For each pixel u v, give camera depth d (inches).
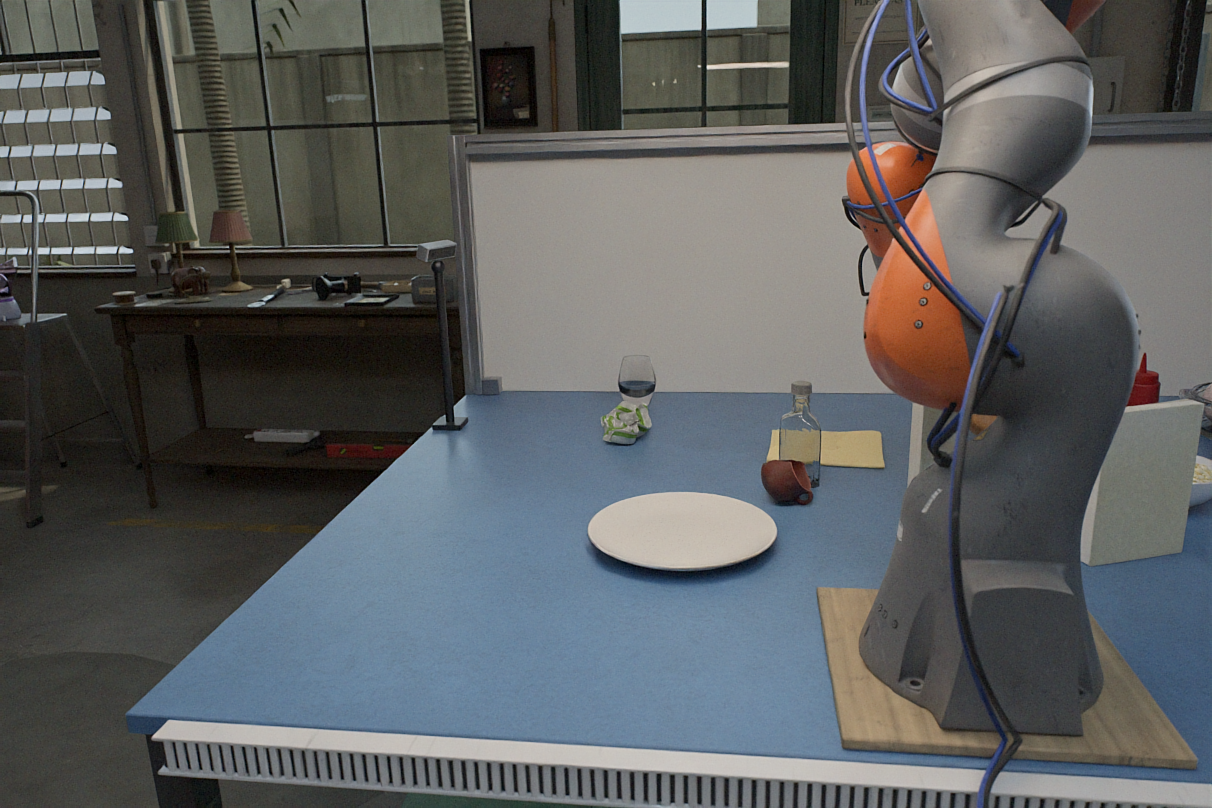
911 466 57.84
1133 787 32.24
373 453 147.85
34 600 122.73
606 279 82.12
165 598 122.18
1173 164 73.38
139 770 88.09
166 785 39.32
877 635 38.47
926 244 34.31
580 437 71.97
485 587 48.01
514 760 34.64
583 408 79.80
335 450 148.56
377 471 167.83
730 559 49.15
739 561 47.92
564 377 85.15
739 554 49.80
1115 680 37.41
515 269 83.00
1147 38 130.01
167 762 36.97
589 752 34.97
